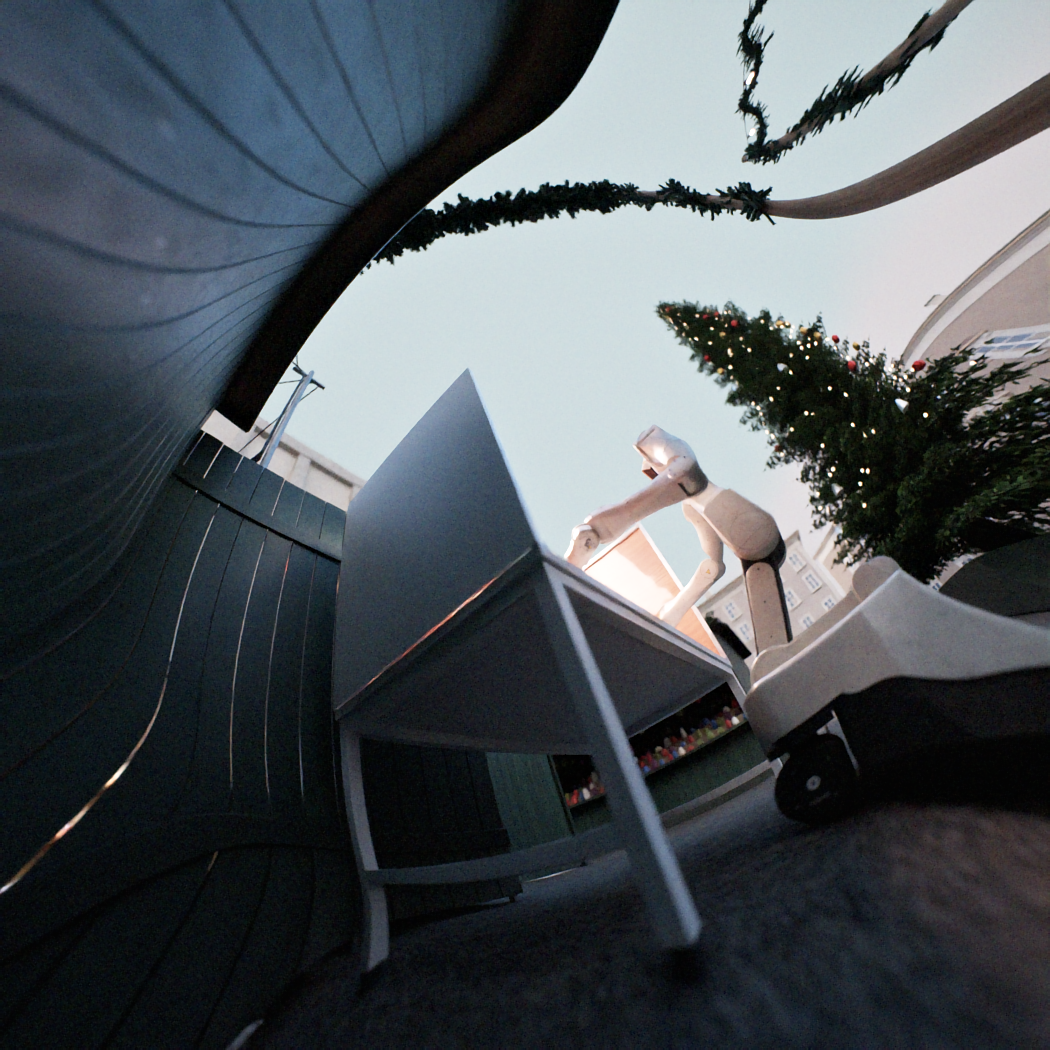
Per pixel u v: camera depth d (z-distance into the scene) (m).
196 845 0.620
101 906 0.557
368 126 0.534
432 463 1.284
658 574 2.163
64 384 0.329
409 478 1.364
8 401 0.309
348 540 1.537
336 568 1.767
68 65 0.249
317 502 1.941
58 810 0.572
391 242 2.990
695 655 1.262
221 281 0.505
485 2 0.708
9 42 0.236
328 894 0.732
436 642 0.867
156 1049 0.548
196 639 0.982
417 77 0.578
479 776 1.576
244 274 0.610
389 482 1.489
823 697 0.617
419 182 1.327
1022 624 0.479
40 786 0.575
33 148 0.249
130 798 0.609
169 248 0.335
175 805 0.640
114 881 0.561
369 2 0.427
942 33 2.835
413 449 1.468
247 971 0.601
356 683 1.016
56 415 0.344
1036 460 3.145
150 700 0.715
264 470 1.746
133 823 0.597
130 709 0.674
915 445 4.305
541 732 1.499
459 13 0.624
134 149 0.278
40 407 0.328
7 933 0.523
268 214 0.471
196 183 0.321
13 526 0.399
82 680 0.652
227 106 0.317
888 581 0.662
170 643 0.873
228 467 1.544
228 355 1.092
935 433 4.188
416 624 0.935
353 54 0.422
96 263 0.292
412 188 1.342
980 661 0.456
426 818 1.229
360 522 1.525
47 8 0.241
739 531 1.080
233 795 0.742
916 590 0.592
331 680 1.361
